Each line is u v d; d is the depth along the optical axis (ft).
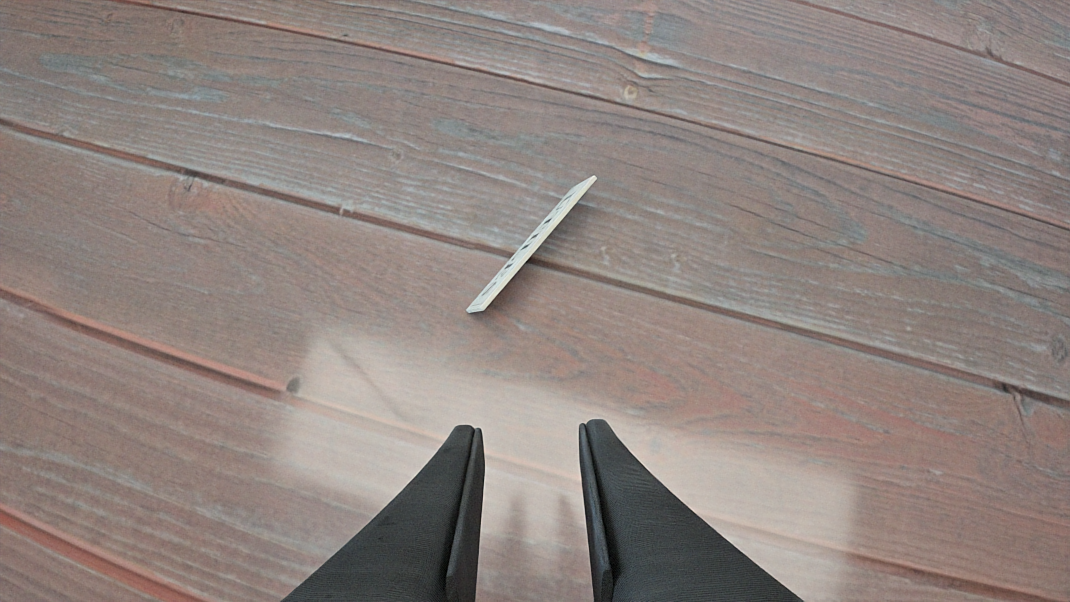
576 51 0.919
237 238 0.844
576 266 0.824
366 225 0.846
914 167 0.858
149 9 0.964
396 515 0.286
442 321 0.806
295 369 0.791
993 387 0.767
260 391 0.784
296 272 0.829
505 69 0.912
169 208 0.860
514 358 0.791
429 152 0.875
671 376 0.781
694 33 0.926
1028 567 0.701
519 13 0.941
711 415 0.766
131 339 0.806
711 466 0.749
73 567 0.722
